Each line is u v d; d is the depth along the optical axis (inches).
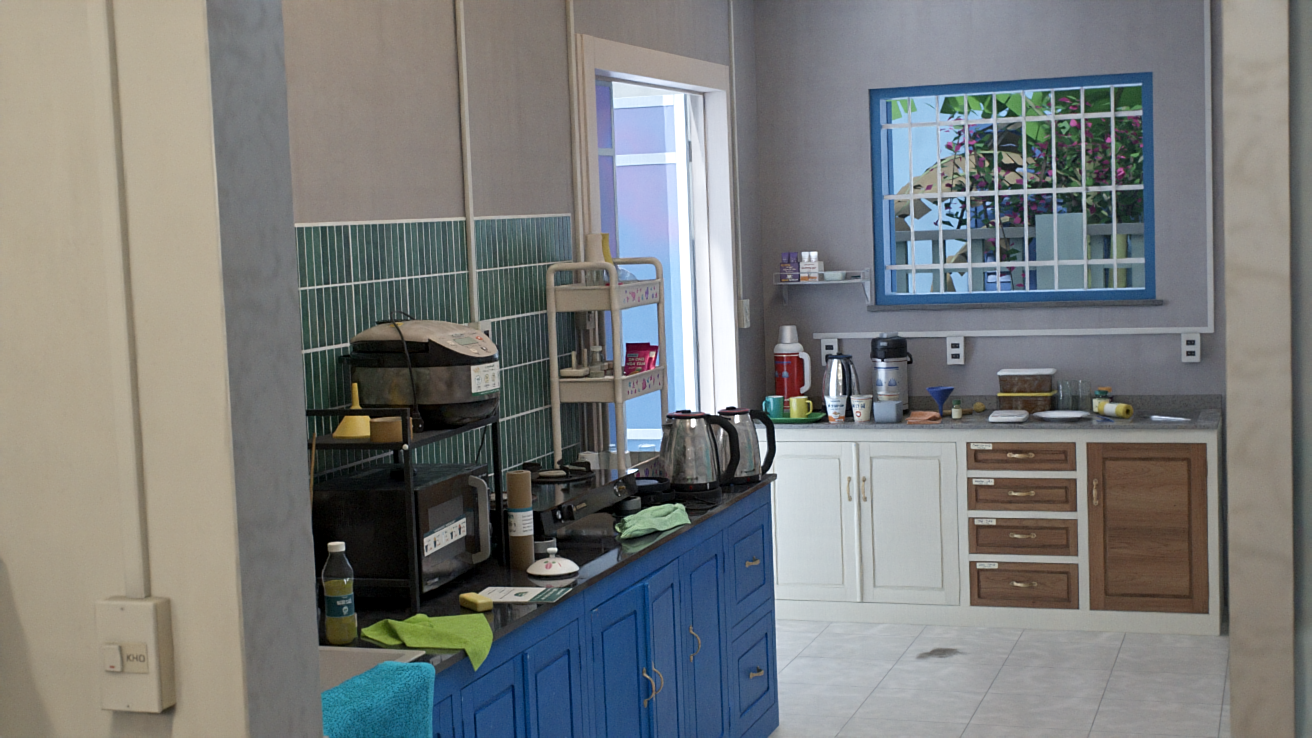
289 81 171.28
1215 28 296.31
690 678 209.14
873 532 301.23
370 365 174.23
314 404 174.63
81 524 78.95
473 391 173.01
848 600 303.45
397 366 172.93
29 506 79.74
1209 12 295.86
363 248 184.06
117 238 76.30
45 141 77.66
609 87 263.88
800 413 307.33
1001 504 293.64
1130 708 246.50
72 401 78.49
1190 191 299.98
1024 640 286.53
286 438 80.18
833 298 321.15
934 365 316.48
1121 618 289.17
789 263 318.45
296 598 80.88
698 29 290.66
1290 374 68.73
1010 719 243.48
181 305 76.27
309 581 81.96
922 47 311.89
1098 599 290.08
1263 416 69.18
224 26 75.80
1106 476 287.89
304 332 172.89
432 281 198.89
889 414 299.08
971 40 309.11
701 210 305.43
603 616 182.36
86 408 78.29
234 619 76.91
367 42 185.88
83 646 79.53
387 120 189.86
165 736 78.60
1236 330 69.19
